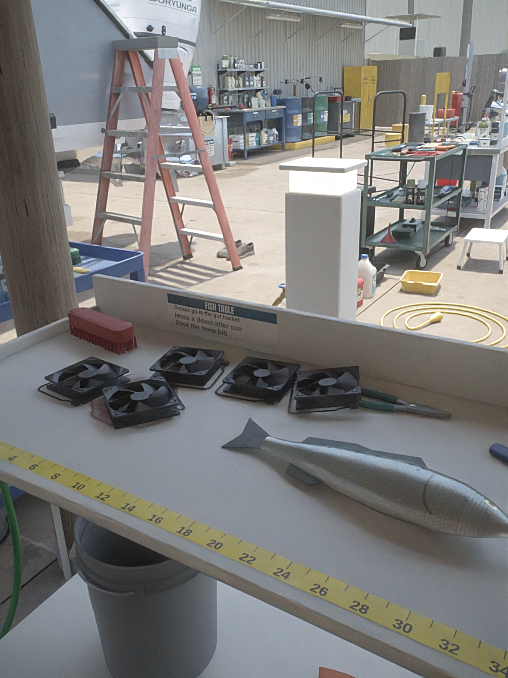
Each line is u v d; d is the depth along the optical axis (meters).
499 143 5.544
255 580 0.743
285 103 13.033
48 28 3.903
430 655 0.642
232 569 0.760
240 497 0.889
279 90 13.113
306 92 14.748
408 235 5.131
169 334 1.469
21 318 1.640
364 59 17.183
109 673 1.359
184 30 5.048
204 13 11.099
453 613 0.691
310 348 1.280
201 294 1.398
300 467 0.927
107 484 0.927
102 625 1.271
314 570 0.754
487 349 1.081
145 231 4.260
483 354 1.087
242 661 1.375
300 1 13.773
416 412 1.090
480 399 1.120
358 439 1.022
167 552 0.807
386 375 1.206
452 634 0.665
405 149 5.232
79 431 1.071
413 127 13.047
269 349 1.339
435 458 0.966
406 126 12.207
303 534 0.814
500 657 0.638
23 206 1.515
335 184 2.372
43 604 1.542
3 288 1.983
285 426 1.066
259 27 12.597
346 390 1.122
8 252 1.568
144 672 1.279
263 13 12.667
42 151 1.503
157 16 4.785
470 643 0.654
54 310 1.635
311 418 1.089
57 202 1.576
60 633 1.460
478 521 0.767
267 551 0.786
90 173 10.508
